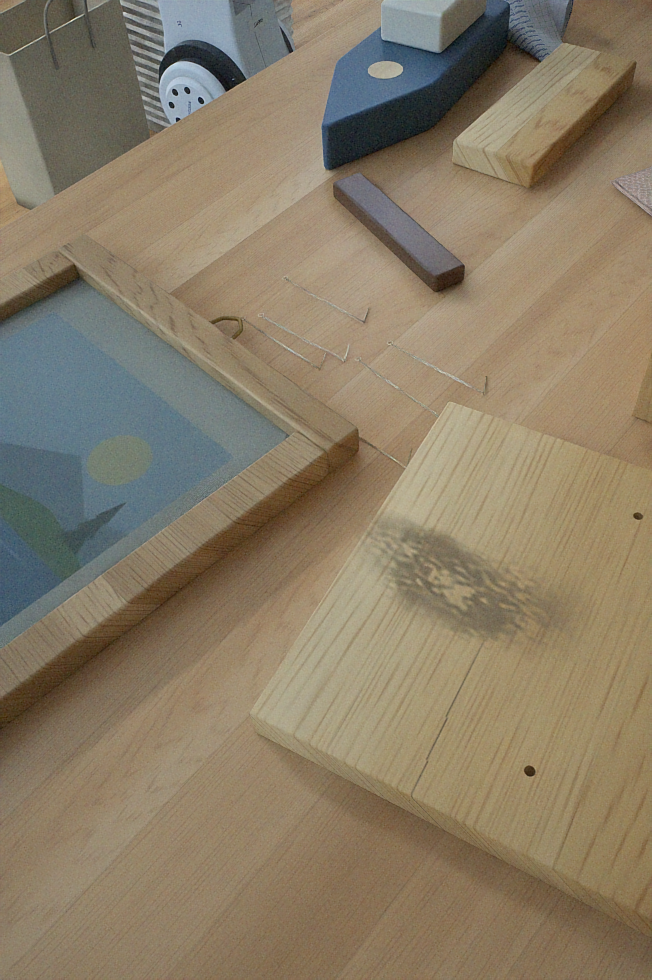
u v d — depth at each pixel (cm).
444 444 43.5
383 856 33.4
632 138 62.6
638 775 33.0
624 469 42.0
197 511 41.8
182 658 39.0
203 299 54.1
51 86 190.9
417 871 33.0
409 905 32.3
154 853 33.9
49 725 37.4
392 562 39.4
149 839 34.3
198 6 112.1
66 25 187.4
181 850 34.0
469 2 65.0
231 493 42.3
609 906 31.0
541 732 34.2
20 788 35.8
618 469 42.0
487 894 32.4
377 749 34.1
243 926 32.2
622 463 42.2
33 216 60.5
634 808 32.3
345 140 60.9
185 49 115.9
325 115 60.2
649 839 31.6
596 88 63.5
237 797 35.1
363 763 33.8
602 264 54.2
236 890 33.0
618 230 56.2
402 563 39.3
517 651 36.4
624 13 74.2
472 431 44.0
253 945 31.8
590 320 51.2
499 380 48.6
